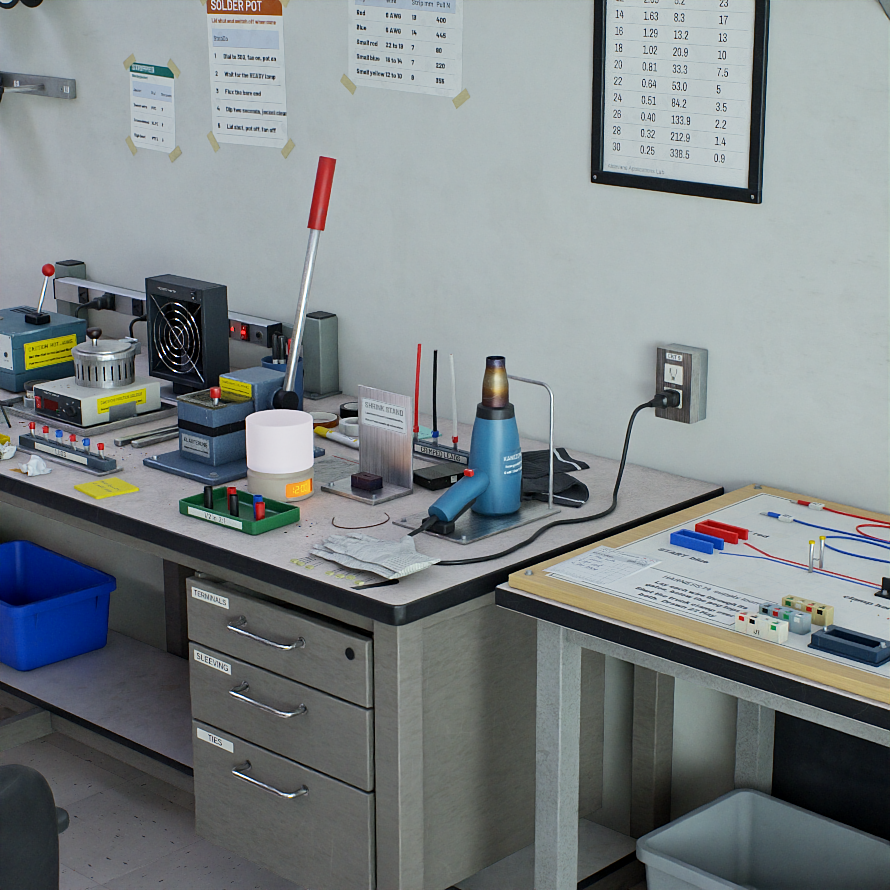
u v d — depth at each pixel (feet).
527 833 10.426
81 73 13.674
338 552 9.395
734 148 10.108
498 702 10.042
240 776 9.905
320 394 12.366
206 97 12.833
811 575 8.979
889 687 7.743
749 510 9.898
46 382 11.955
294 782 9.822
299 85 12.218
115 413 11.763
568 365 11.180
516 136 11.105
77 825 12.648
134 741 12.299
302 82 12.195
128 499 10.358
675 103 10.302
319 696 9.557
